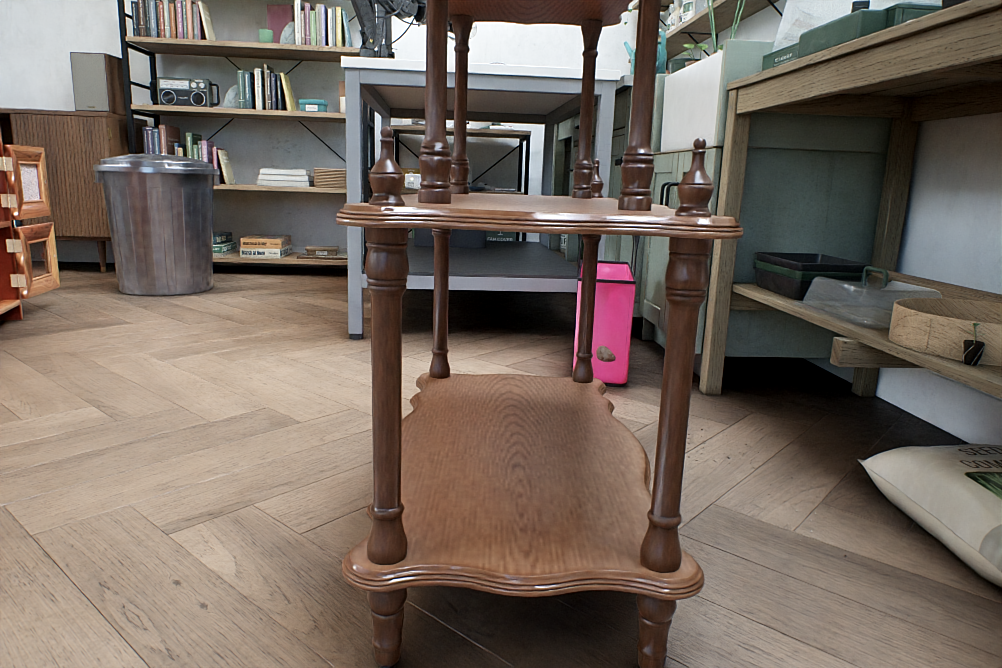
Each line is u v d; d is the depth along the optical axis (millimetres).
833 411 1738
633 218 653
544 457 1029
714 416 1668
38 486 1183
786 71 1410
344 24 3485
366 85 2322
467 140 3953
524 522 831
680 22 3229
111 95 3455
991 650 843
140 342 2178
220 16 3717
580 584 727
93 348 2087
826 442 1522
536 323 2682
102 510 1109
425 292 3311
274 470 1280
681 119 2071
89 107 3441
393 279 667
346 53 3495
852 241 1842
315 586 925
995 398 1481
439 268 1370
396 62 2124
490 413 1214
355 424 1530
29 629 820
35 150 2497
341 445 1409
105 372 1849
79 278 3361
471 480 942
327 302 2965
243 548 1012
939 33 985
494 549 768
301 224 3988
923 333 1084
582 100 1211
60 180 3389
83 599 880
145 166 2802
